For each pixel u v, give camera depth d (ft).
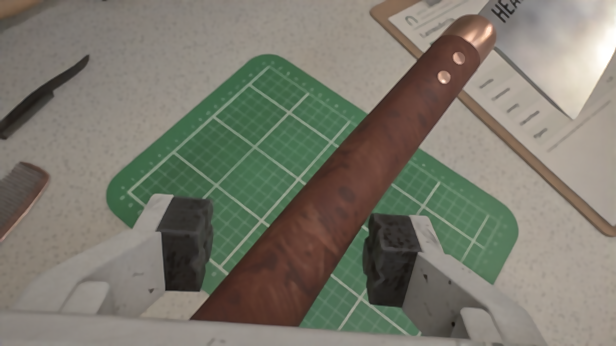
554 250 1.227
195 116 1.304
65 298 0.246
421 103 0.377
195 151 1.248
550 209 1.288
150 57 1.400
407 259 0.325
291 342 0.206
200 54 1.427
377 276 0.341
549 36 0.457
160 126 1.284
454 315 0.298
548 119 1.430
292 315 0.325
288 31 1.516
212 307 0.321
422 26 1.575
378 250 0.331
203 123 1.295
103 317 0.210
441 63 0.392
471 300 0.283
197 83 1.371
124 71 1.363
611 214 1.283
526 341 0.252
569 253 1.227
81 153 1.217
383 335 0.218
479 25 0.409
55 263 1.072
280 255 0.328
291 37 1.504
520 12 0.453
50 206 1.137
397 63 1.498
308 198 0.349
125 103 1.309
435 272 0.307
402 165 0.375
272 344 0.203
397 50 1.527
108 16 1.462
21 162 1.178
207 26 1.487
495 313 0.268
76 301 0.244
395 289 0.340
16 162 1.185
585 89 0.460
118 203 1.152
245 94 1.361
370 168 0.354
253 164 1.248
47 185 1.161
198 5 1.529
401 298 0.345
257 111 1.335
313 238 0.333
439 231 1.209
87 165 1.202
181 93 1.347
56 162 1.197
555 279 1.187
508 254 1.198
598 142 1.406
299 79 1.411
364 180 0.351
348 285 1.112
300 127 1.324
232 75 1.391
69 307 0.240
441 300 0.307
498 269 1.175
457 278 0.296
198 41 1.452
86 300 0.246
